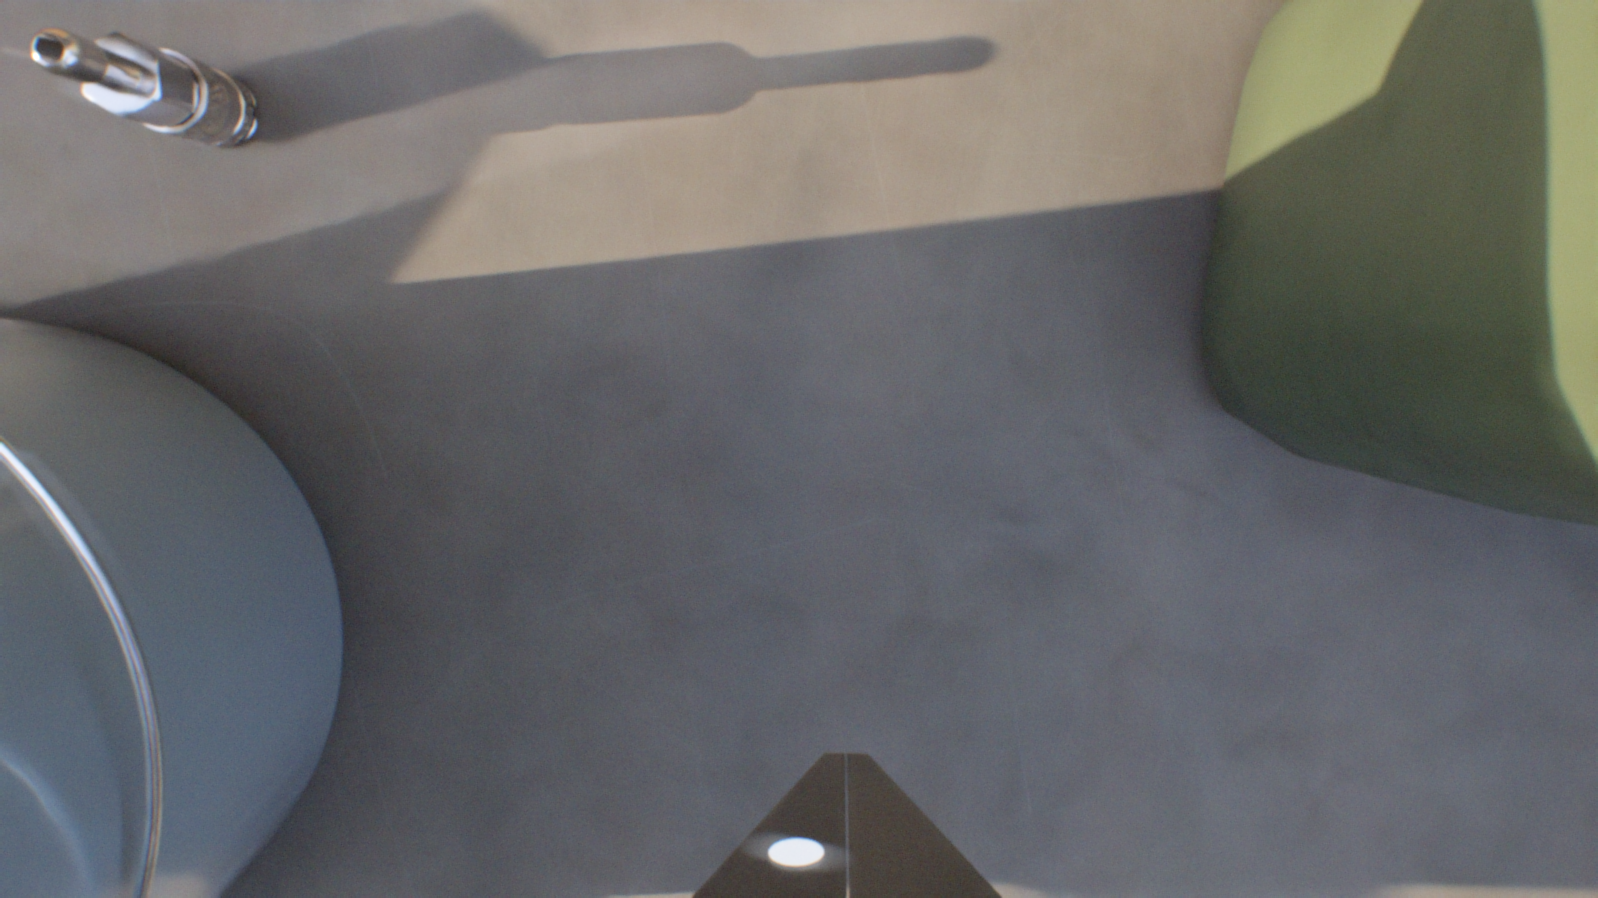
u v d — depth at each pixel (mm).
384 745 406
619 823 406
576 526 397
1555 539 386
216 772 300
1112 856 401
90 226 393
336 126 387
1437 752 394
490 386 393
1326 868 399
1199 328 383
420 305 391
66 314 396
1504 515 386
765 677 400
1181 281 382
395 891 411
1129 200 380
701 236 386
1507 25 228
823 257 385
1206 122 377
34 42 308
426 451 396
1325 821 397
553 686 403
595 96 383
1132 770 398
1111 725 397
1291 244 309
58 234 393
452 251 389
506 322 391
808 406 390
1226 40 375
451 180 387
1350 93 290
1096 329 384
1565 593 388
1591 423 199
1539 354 206
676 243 387
